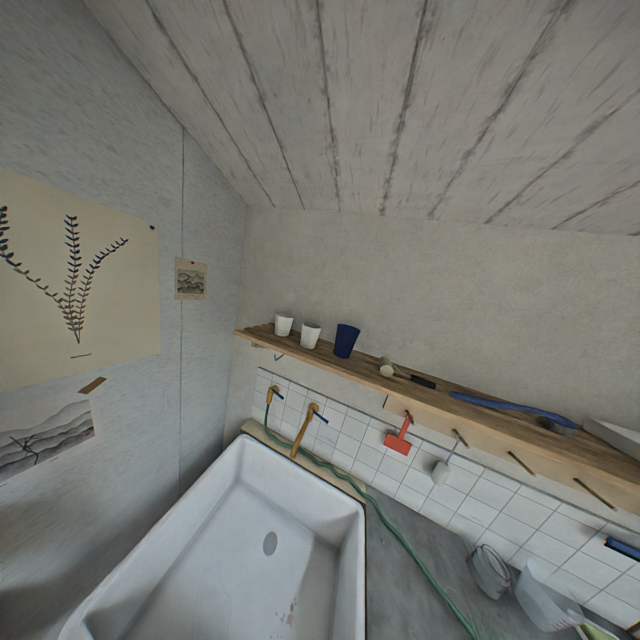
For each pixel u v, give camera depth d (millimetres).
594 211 325
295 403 717
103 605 348
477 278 447
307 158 395
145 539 412
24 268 275
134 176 360
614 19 163
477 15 180
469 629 389
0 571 343
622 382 387
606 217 329
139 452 539
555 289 400
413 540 527
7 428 303
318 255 590
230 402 895
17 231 262
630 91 196
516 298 427
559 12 167
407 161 338
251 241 678
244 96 313
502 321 444
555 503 456
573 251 380
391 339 551
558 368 421
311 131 337
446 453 534
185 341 578
